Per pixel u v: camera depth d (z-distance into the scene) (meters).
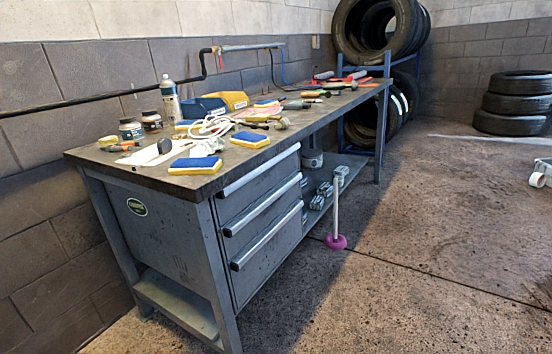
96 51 1.052
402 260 1.517
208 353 1.134
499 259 1.457
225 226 0.767
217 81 1.593
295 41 2.208
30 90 0.910
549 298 1.222
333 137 3.216
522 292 1.263
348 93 1.554
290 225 1.097
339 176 1.961
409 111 3.160
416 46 3.091
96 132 1.101
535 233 1.615
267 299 1.359
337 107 1.241
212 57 1.532
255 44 1.814
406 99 3.133
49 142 0.977
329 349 1.107
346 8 2.450
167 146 0.830
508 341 1.070
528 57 3.293
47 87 0.946
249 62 1.795
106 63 1.089
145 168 0.748
